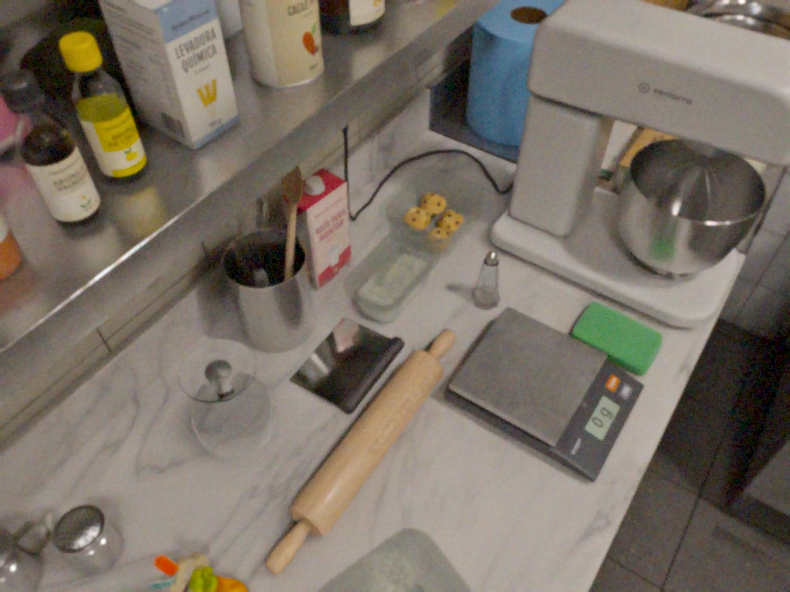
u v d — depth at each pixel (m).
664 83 0.885
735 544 1.745
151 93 0.546
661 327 1.098
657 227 0.995
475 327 1.099
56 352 0.466
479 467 0.936
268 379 1.032
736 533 1.764
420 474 0.929
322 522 0.835
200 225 0.535
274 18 0.572
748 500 1.710
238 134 0.577
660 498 1.827
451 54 1.435
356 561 0.851
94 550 0.799
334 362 1.048
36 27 0.647
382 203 1.300
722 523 1.781
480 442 0.961
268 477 0.926
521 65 1.278
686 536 1.759
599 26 0.904
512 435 0.951
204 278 1.036
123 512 0.894
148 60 0.516
